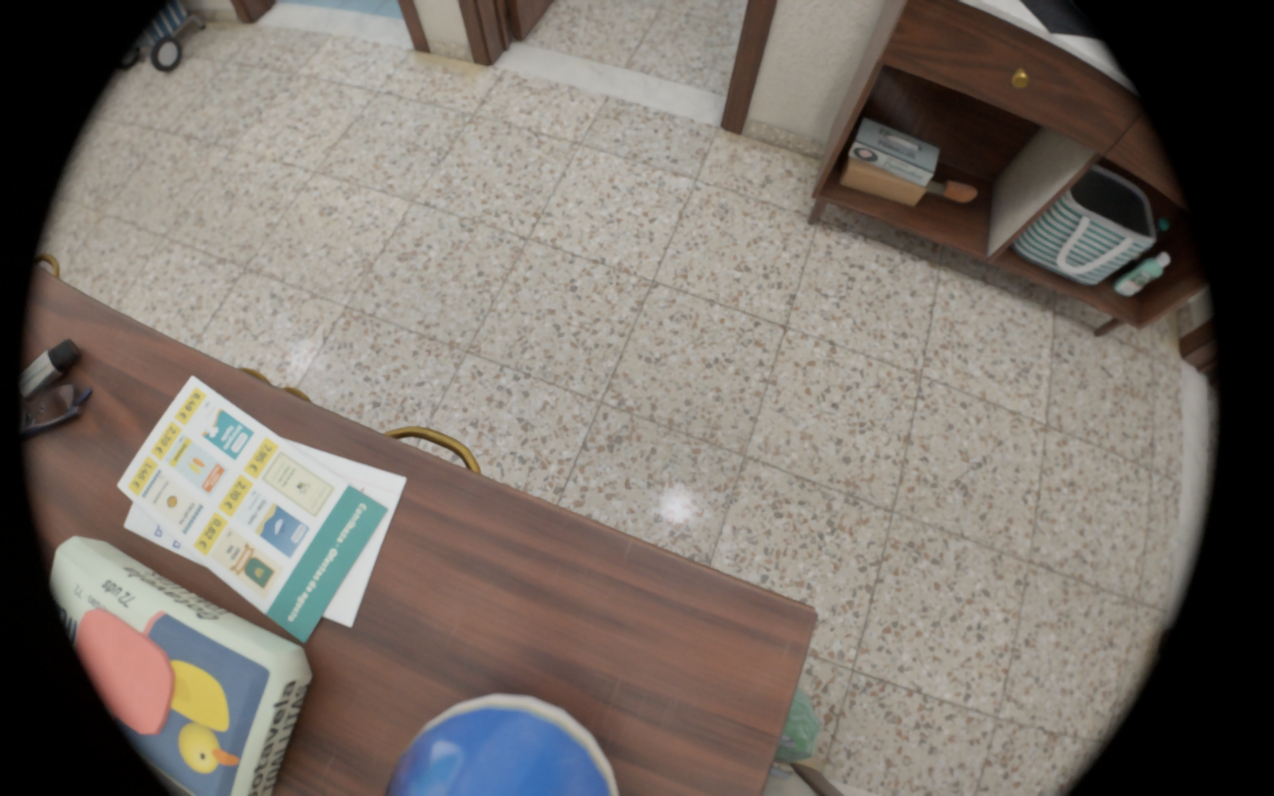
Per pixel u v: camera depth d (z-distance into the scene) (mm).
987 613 1197
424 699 301
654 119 1707
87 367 373
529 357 1418
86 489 339
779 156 1658
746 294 1486
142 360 375
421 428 455
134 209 1608
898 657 1168
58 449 349
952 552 1248
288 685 269
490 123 1700
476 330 1444
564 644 313
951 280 1509
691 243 1542
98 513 334
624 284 1495
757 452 1333
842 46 1289
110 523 332
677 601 322
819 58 1347
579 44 1835
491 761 192
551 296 1481
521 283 1495
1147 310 1273
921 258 1533
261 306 1471
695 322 1455
